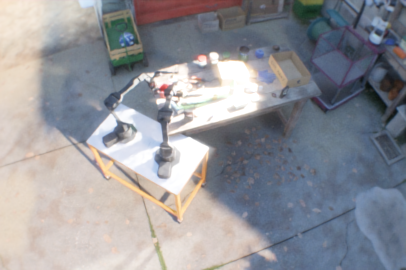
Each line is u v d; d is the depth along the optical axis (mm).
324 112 3573
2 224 2695
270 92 2688
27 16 4652
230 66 2673
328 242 2748
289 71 2836
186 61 3999
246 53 2768
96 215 2830
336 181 3109
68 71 3866
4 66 3944
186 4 4398
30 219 2755
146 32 4327
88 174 3064
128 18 4019
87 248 2648
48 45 4179
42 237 2667
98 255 2620
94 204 2890
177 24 4447
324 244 2735
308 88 2732
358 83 3719
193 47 4159
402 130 3311
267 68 2849
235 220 2861
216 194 3001
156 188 3013
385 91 3552
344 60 3407
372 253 2674
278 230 2814
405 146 3254
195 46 4172
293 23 4597
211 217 2871
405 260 2611
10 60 4012
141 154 2373
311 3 4464
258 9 4487
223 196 2992
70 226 2752
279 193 3023
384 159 3240
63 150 3206
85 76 3818
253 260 2655
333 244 2736
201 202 2951
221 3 4582
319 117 3568
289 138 3387
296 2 4623
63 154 3179
